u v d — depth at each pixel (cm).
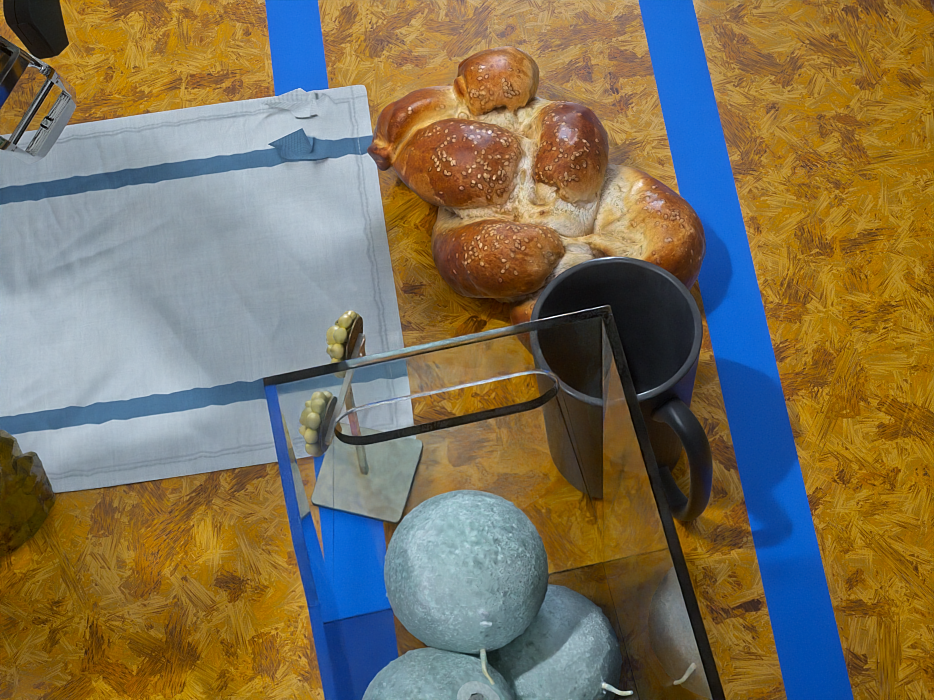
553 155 117.4
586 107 121.0
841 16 130.7
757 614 110.0
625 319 111.6
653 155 125.9
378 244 123.6
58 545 114.6
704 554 112.0
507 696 98.3
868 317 119.1
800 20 130.7
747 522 112.8
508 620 97.6
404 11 133.0
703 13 131.4
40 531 115.1
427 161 119.2
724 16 131.2
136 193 126.6
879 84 127.7
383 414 117.6
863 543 111.7
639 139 126.6
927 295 119.6
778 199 123.7
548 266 115.5
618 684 104.0
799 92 127.7
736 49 129.8
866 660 108.3
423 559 97.0
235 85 130.7
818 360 117.8
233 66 131.5
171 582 113.0
